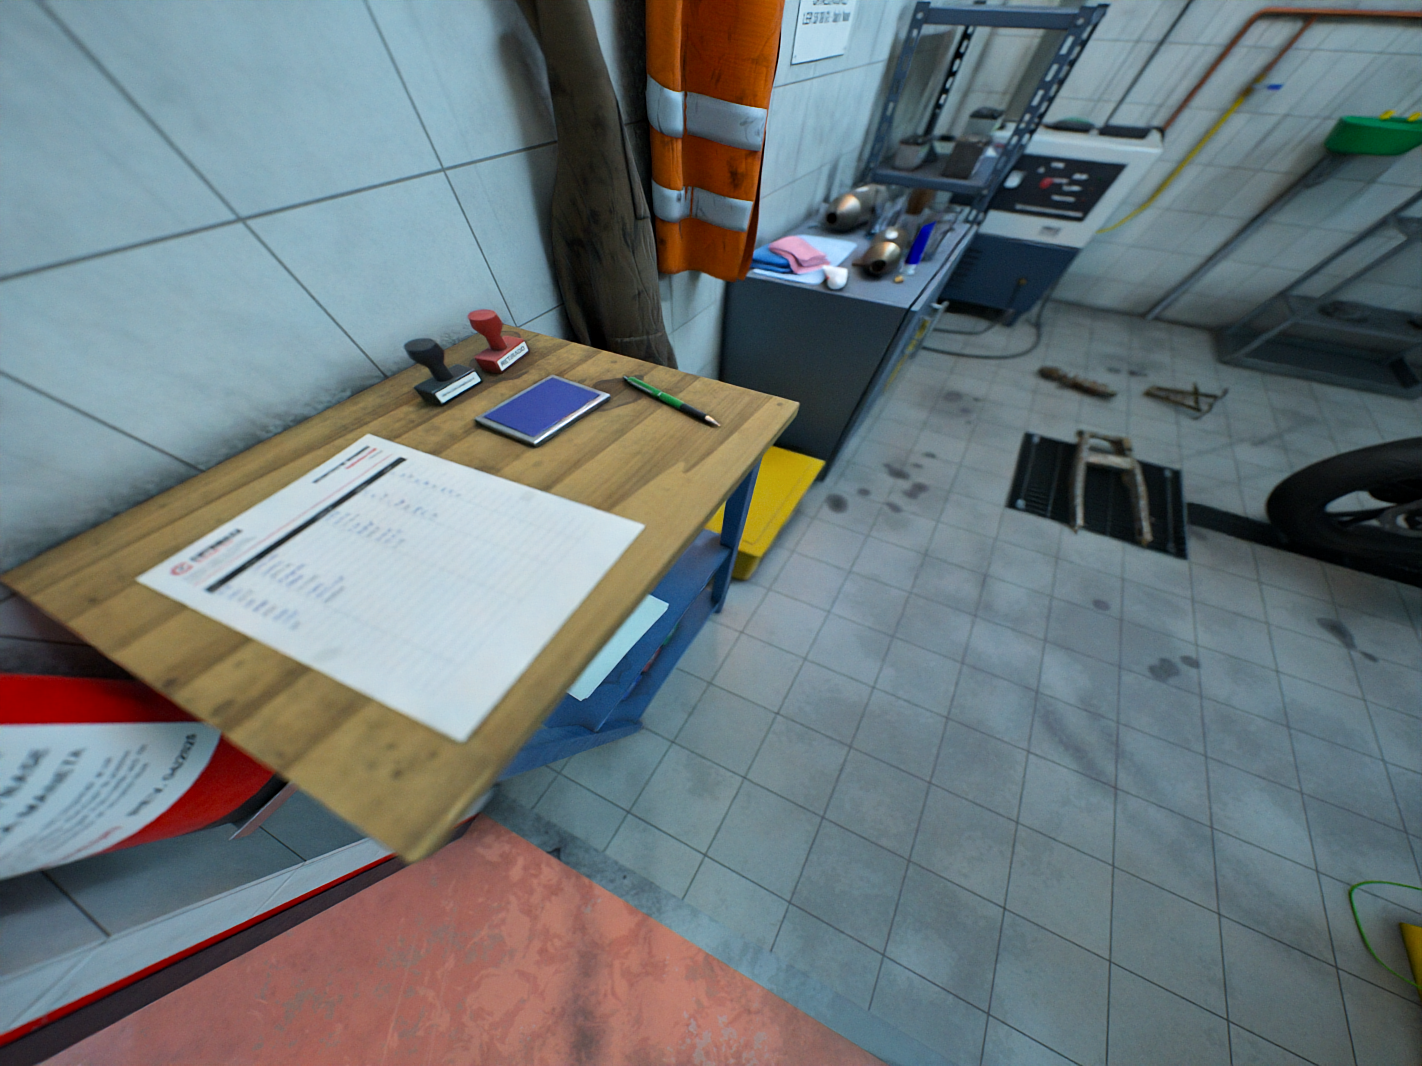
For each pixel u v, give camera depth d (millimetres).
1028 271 2171
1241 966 848
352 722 252
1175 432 1885
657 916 883
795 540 1484
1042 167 1830
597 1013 799
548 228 545
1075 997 818
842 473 1693
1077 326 2474
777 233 1129
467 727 249
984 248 2164
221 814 389
